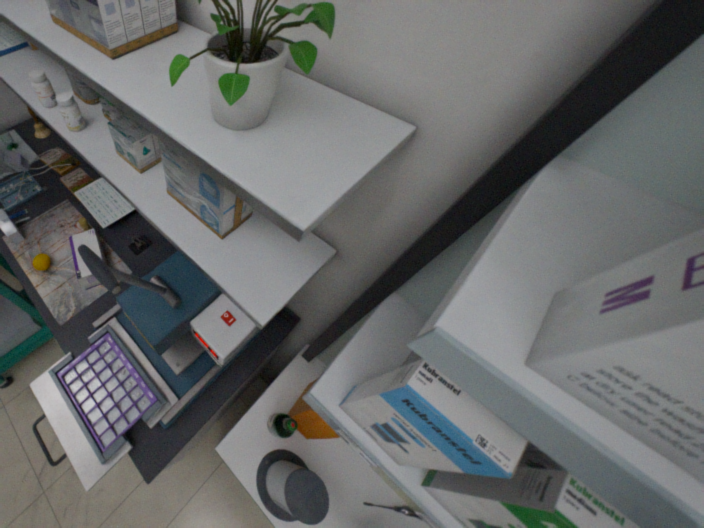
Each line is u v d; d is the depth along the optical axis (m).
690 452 0.153
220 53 0.364
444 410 0.290
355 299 0.689
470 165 0.371
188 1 0.551
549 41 0.271
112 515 1.421
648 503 0.164
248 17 0.480
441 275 0.468
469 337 0.202
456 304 0.215
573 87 0.247
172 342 0.750
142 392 0.853
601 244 0.238
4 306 1.682
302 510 0.602
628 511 0.371
